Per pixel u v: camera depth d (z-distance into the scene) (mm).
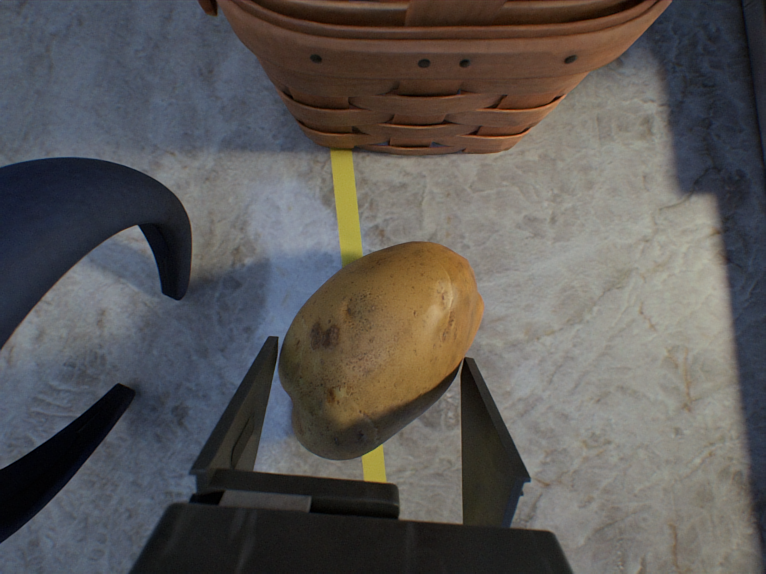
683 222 243
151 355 224
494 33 113
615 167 242
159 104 229
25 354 220
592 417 235
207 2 124
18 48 226
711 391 240
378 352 155
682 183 244
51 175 118
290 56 122
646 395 237
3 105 225
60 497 218
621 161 242
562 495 233
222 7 118
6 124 224
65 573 217
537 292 236
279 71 141
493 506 129
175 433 223
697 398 239
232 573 81
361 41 114
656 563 234
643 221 241
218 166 230
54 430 220
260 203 230
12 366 220
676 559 235
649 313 239
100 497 220
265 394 163
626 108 244
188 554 83
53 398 220
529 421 233
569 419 235
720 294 242
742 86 248
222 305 227
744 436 240
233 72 232
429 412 231
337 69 126
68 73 227
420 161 236
